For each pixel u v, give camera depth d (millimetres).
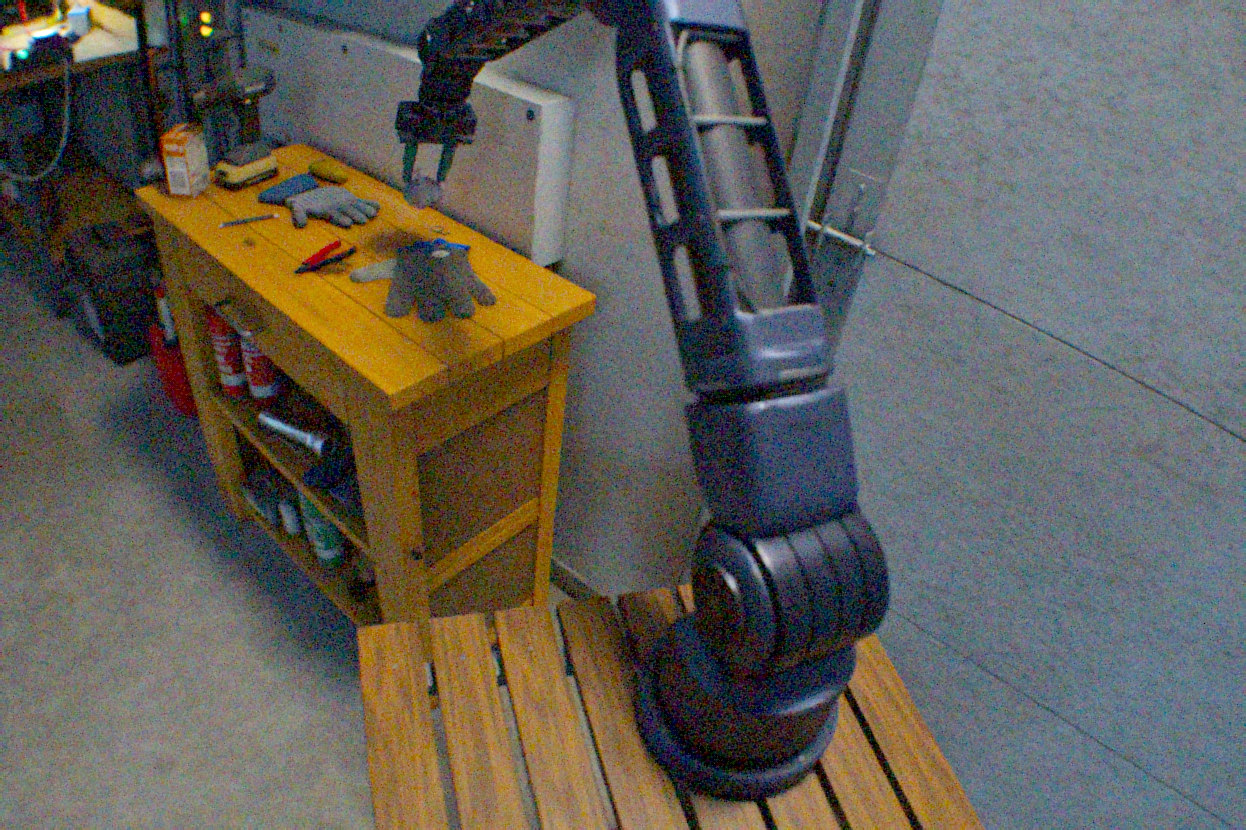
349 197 1402
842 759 749
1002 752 1178
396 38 1441
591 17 1136
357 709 1590
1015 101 768
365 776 1477
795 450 582
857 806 710
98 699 1481
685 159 576
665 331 1336
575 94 1226
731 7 595
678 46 571
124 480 1973
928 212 894
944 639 1163
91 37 2331
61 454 2006
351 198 1402
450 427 1198
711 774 685
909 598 1174
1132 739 1004
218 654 1628
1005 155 803
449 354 1085
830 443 596
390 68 1361
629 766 719
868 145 902
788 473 580
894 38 820
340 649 1697
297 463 1498
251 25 1612
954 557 1087
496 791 681
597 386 1513
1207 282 716
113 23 2328
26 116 3259
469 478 1313
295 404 1631
